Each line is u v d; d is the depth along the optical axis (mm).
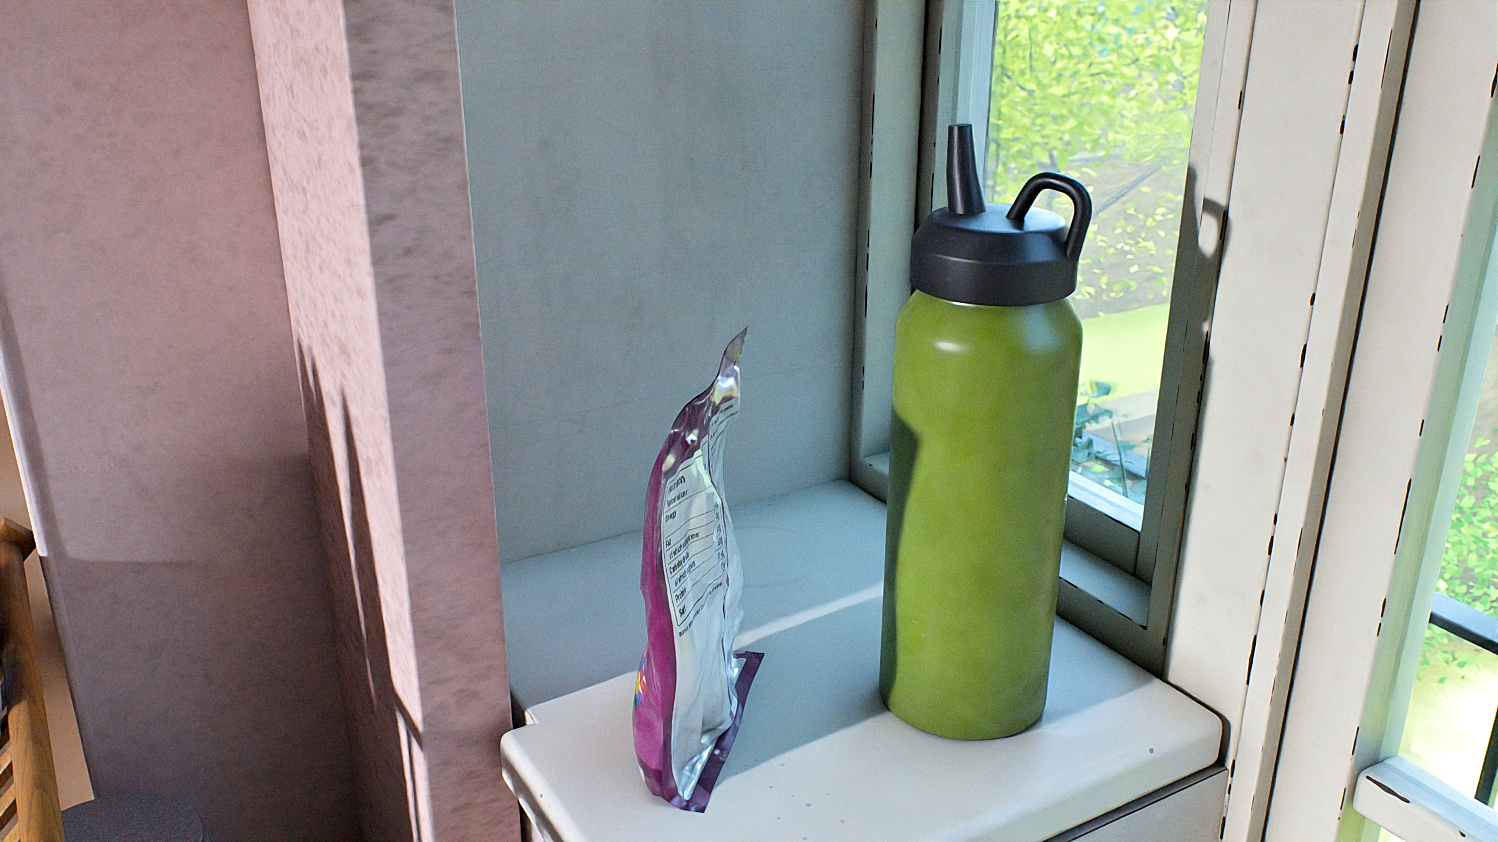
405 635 519
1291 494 502
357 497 550
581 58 609
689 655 477
